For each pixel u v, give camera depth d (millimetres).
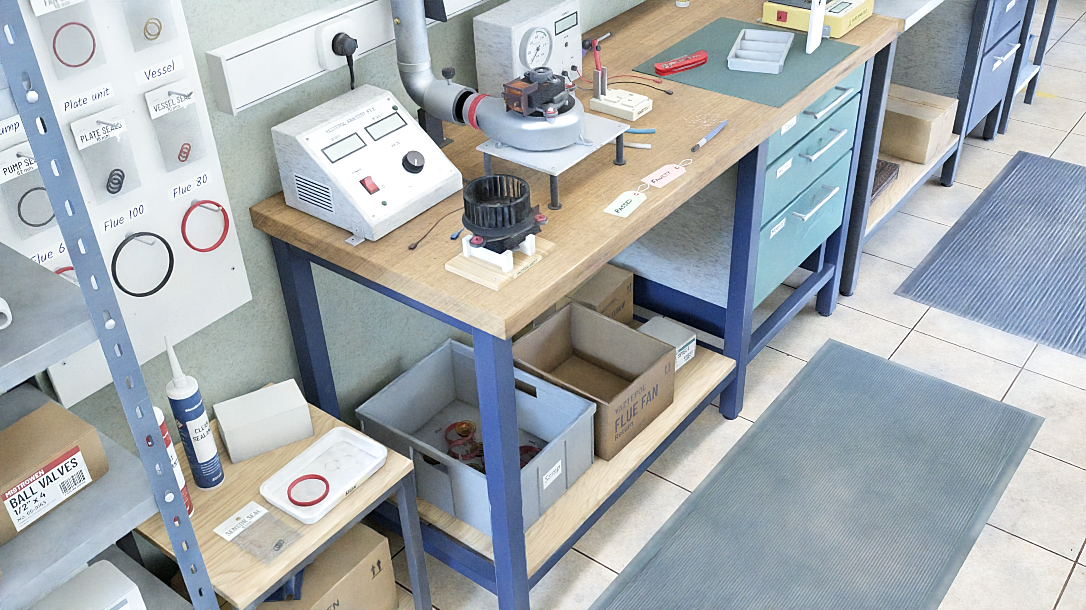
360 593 1938
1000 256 3200
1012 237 3283
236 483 1802
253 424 1818
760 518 2356
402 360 2376
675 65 2274
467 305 1594
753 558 2264
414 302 1715
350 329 2198
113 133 1557
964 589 2180
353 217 1742
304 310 1962
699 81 2235
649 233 2553
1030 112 4017
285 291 1953
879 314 2981
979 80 3378
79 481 1393
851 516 2351
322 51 1815
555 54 2172
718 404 2686
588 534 2340
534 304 1607
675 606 2165
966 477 2440
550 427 2260
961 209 3442
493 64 2107
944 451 2511
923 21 3382
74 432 1378
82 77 1503
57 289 1278
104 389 1752
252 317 1965
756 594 2183
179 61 1620
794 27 2458
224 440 1839
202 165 1720
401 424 2284
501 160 1974
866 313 2989
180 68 1626
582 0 2467
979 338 2874
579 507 2136
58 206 1139
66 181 1137
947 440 2542
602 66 2329
